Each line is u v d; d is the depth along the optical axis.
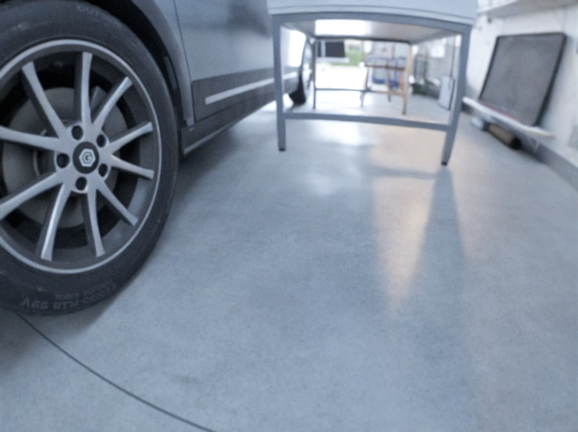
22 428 0.240
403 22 0.904
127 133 0.560
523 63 1.370
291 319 0.521
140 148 0.638
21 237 0.328
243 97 1.201
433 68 3.221
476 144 1.554
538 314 0.444
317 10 0.952
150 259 0.681
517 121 1.378
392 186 1.016
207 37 0.779
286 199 0.947
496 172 1.147
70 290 0.405
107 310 0.519
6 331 0.407
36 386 0.320
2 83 0.233
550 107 1.182
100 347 0.433
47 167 0.373
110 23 0.402
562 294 0.473
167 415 0.337
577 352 0.332
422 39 1.489
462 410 0.318
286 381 0.405
